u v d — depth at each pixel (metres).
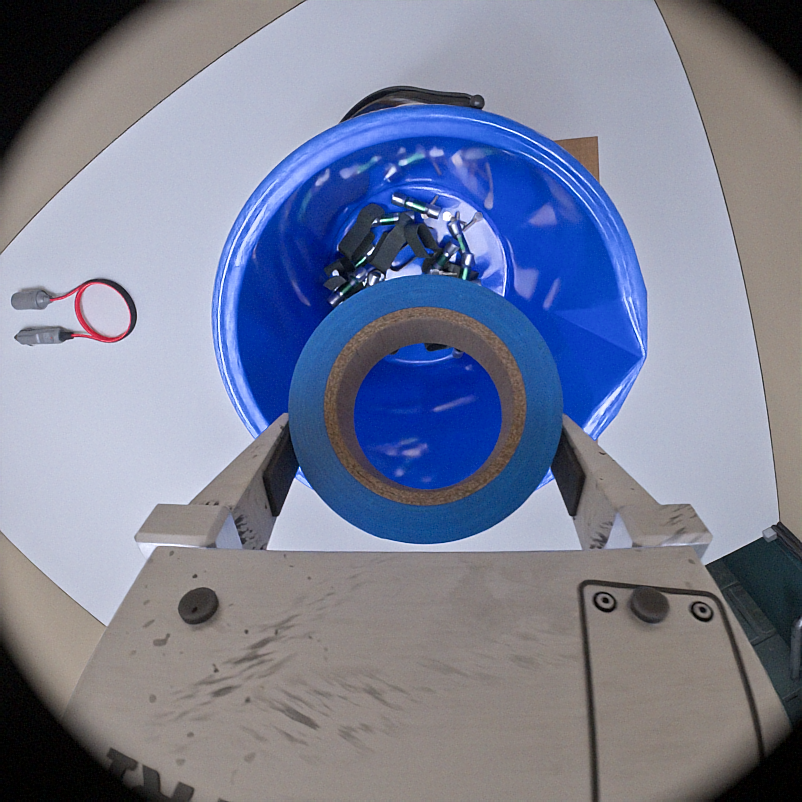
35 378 0.531
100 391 0.546
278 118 0.425
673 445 0.633
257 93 0.413
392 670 0.056
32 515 0.632
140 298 0.497
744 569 1.150
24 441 0.572
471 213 0.469
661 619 0.061
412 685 0.054
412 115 0.207
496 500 0.124
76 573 0.691
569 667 0.056
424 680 0.055
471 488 0.125
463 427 0.403
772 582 0.974
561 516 0.681
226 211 0.463
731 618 0.061
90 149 0.401
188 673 0.054
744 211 0.459
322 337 0.134
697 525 0.087
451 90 0.423
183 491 0.623
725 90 0.380
